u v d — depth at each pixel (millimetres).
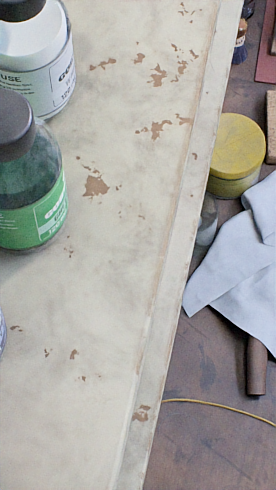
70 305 641
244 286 1549
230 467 1488
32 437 611
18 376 624
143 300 642
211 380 1535
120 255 652
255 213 1585
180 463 1491
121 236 657
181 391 1530
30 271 649
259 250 1565
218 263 1568
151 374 947
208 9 719
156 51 706
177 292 975
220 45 1073
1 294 643
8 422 614
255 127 1590
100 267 650
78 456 607
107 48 707
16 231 618
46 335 634
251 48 1742
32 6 593
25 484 601
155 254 653
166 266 985
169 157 677
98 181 671
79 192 668
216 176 1575
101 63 703
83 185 670
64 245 655
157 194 667
